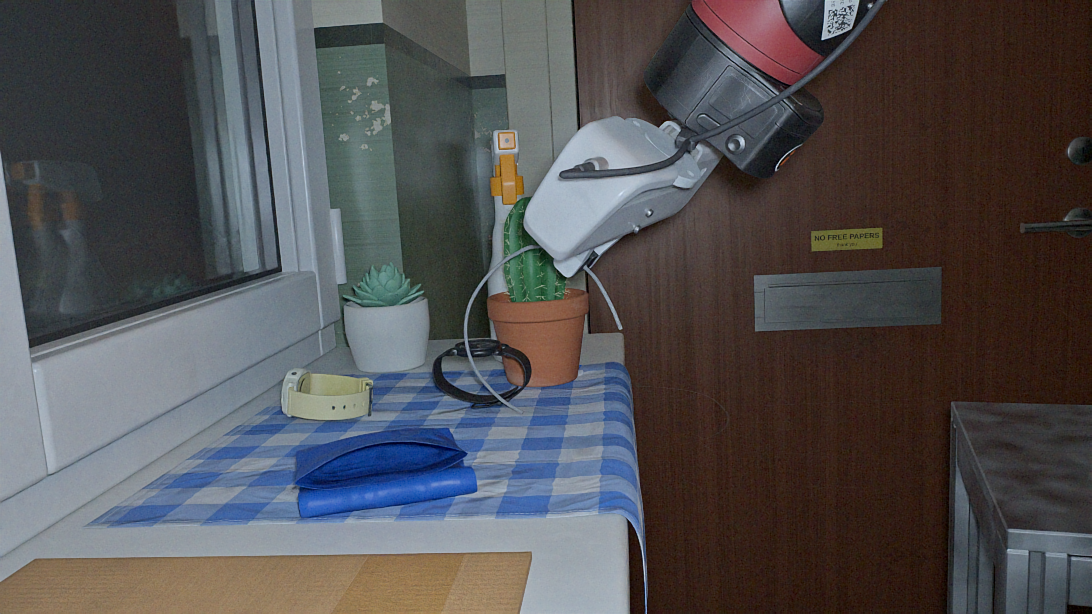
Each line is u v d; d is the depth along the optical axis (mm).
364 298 830
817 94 1453
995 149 1443
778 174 1478
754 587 1598
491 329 856
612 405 661
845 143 1461
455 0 1349
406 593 377
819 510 1565
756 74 493
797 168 1474
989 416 851
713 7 492
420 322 836
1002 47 1417
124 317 590
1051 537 589
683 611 1617
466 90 1413
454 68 1316
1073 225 1393
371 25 921
